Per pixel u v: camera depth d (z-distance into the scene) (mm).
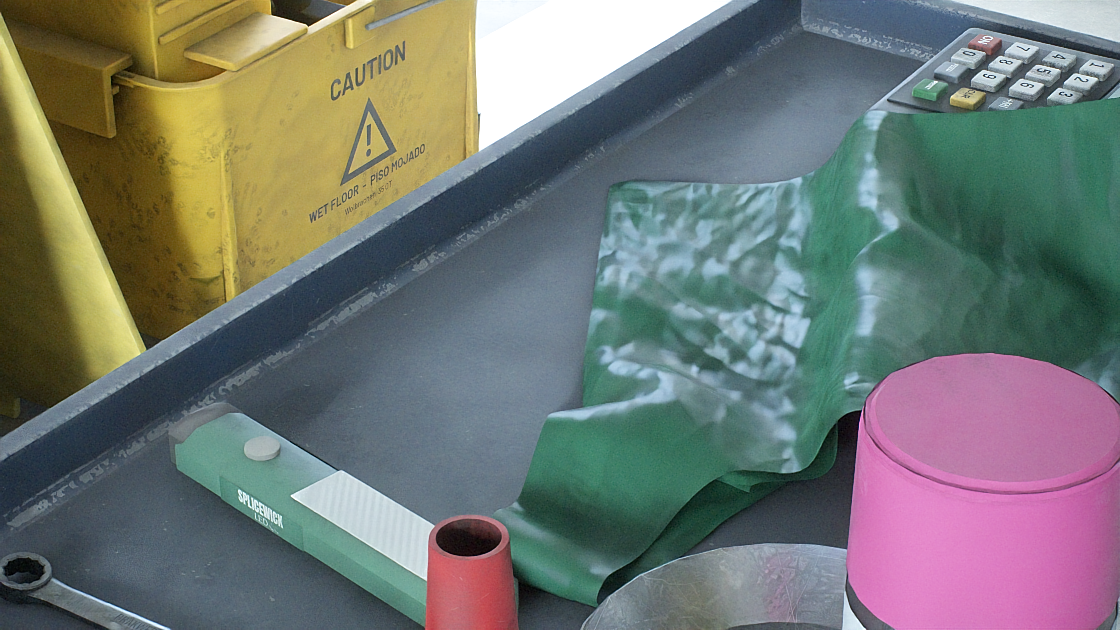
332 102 2503
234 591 927
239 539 956
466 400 1042
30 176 2214
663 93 1278
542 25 3402
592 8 3452
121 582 933
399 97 2603
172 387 1023
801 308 1096
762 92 1301
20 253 2314
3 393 2519
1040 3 3454
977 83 1203
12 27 2411
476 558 651
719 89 1305
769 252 1146
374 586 912
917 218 1102
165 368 1016
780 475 975
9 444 960
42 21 2403
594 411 981
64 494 982
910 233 1069
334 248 1094
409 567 901
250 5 2434
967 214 1136
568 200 1198
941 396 590
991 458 567
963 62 1225
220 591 927
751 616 882
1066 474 561
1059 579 570
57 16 2388
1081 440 573
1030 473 562
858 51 1345
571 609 916
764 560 887
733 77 1318
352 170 2572
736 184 1208
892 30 1344
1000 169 1150
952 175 1153
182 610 918
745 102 1291
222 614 915
